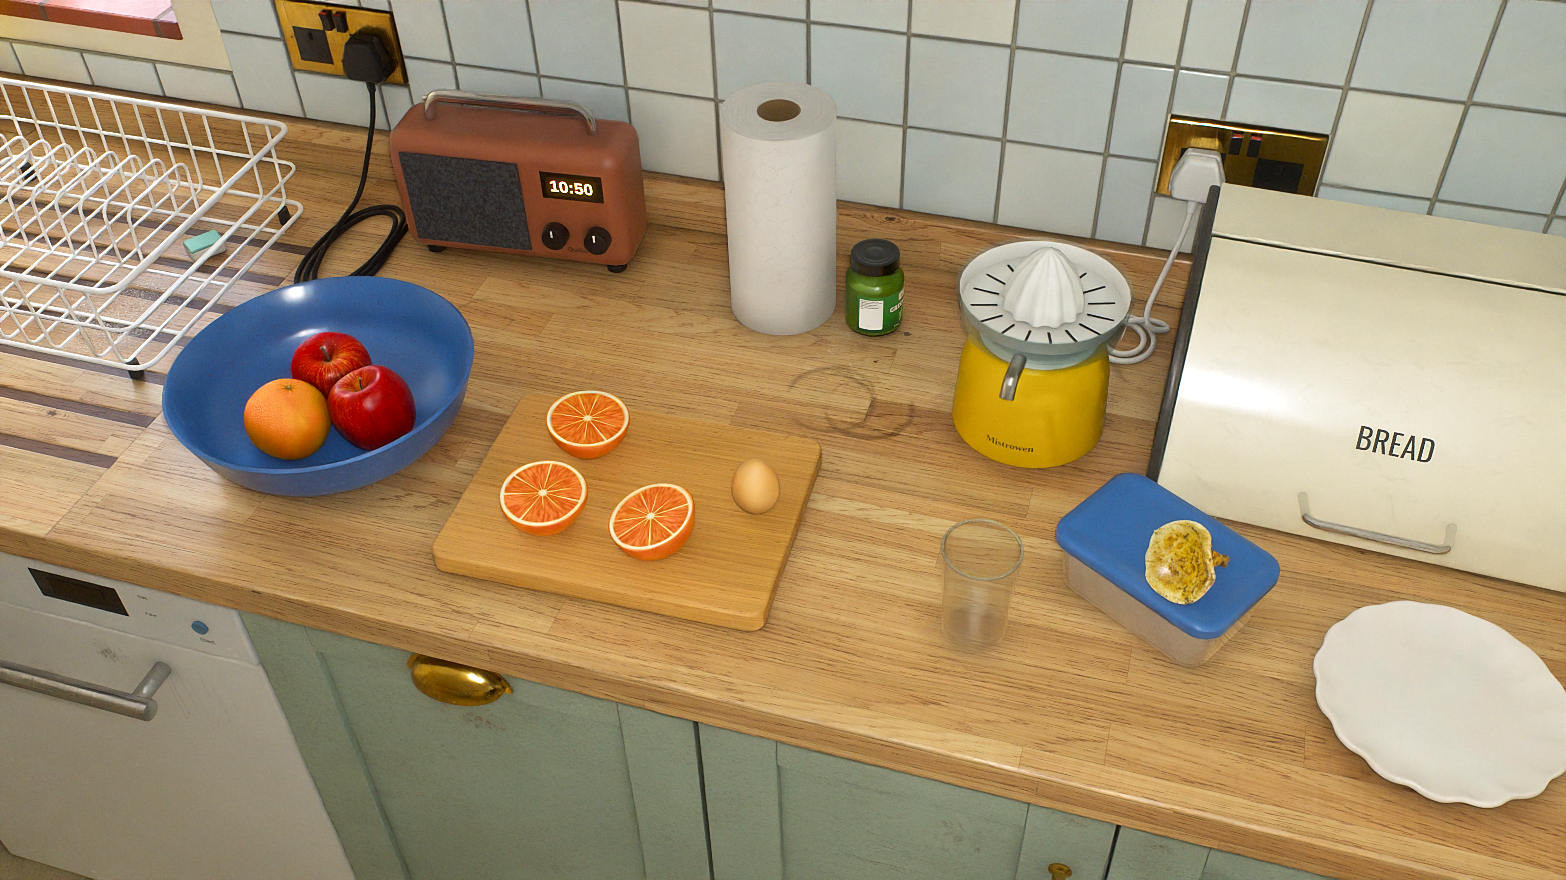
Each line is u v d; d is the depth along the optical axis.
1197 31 1.273
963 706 1.103
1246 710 1.095
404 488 1.291
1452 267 1.204
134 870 1.826
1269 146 1.326
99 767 1.636
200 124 1.699
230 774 1.544
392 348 1.396
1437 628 1.131
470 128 1.457
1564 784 1.042
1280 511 1.212
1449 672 1.103
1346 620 1.127
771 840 1.286
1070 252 1.280
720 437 1.302
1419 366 1.159
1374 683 1.096
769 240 1.364
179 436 1.222
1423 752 1.050
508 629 1.168
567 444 1.249
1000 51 1.342
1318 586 1.186
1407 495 1.168
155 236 1.595
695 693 1.118
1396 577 1.192
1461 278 1.288
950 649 1.144
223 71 1.652
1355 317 1.182
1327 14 1.229
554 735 1.290
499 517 1.232
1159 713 1.095
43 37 1.706
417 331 1.390
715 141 1.508
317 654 1.306
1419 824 1.020
